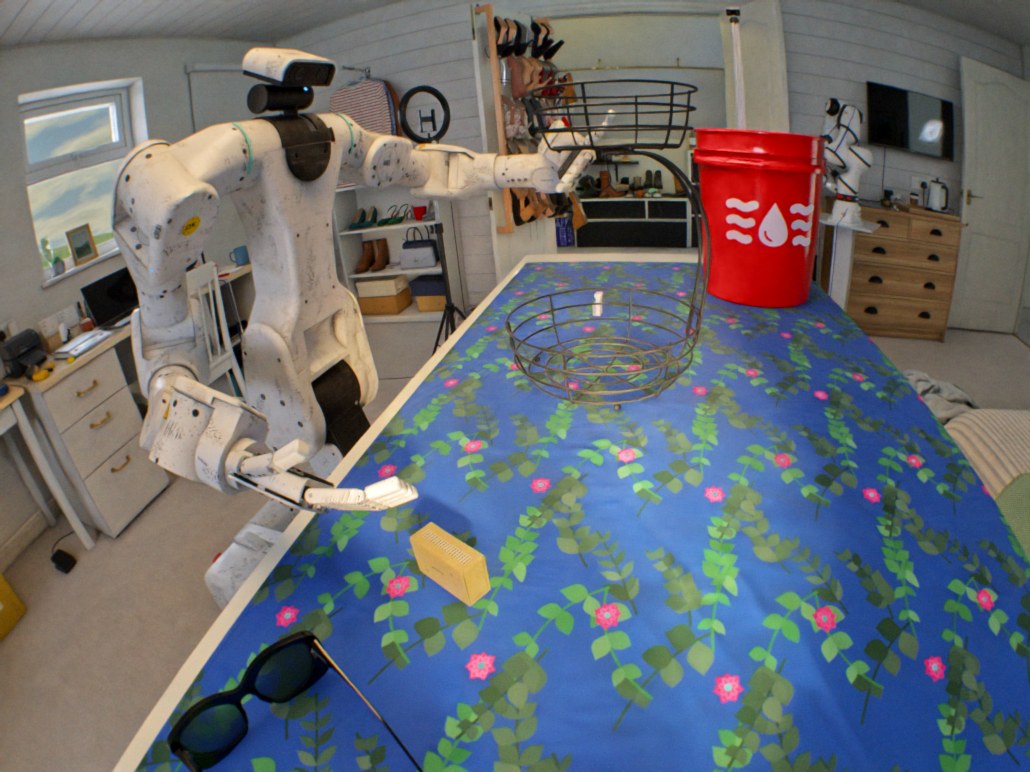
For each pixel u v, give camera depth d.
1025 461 0.606
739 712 0.279
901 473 0.467
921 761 0.192
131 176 0.441
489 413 0.682
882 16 1.950
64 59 1.296
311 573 0.436
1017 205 2.084
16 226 1.334
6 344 1.259
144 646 1.102
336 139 0.705
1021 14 1.157
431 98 2.973
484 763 0.269
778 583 0.376
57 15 0.988
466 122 3.018
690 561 0.417
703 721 0.279
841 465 0.500
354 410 0.903
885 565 0.362
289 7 2.243
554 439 0.613
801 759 0.232
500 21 2.165
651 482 0.522
